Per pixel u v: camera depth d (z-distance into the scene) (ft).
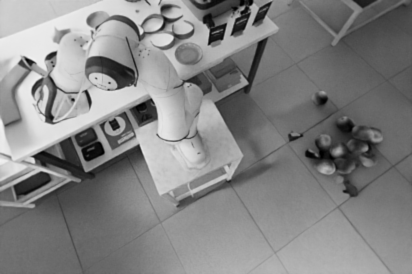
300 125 6.319
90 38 1.936
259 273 4.984
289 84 6.833
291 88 6.779
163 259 5.106
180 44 4.300
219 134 3.846
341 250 5.139
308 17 7.868
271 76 6.949
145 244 5.226
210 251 5.157
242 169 5.866
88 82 2.196
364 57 7.188
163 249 5.183
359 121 6.347
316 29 7.656
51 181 5.340
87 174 5.404
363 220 5.373
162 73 1.985
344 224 5.343
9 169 4.356
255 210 5.482
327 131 6.242
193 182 5.753
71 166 4.744
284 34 7.586
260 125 6.331
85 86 2.246
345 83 6.828
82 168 5.257
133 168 5.905
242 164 5.916
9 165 4.385
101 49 1.745
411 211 5.443
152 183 5.754
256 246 5.185
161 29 4.395
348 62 7.122
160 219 5.428
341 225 5.335
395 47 7.321
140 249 5.188
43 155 3.914
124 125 5.649
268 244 5.198
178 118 2.466
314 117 6.408
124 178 5.809
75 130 3.659
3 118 3.674
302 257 5.092
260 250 5.154
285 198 5.580
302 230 5.302
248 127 6.311
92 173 5.706
